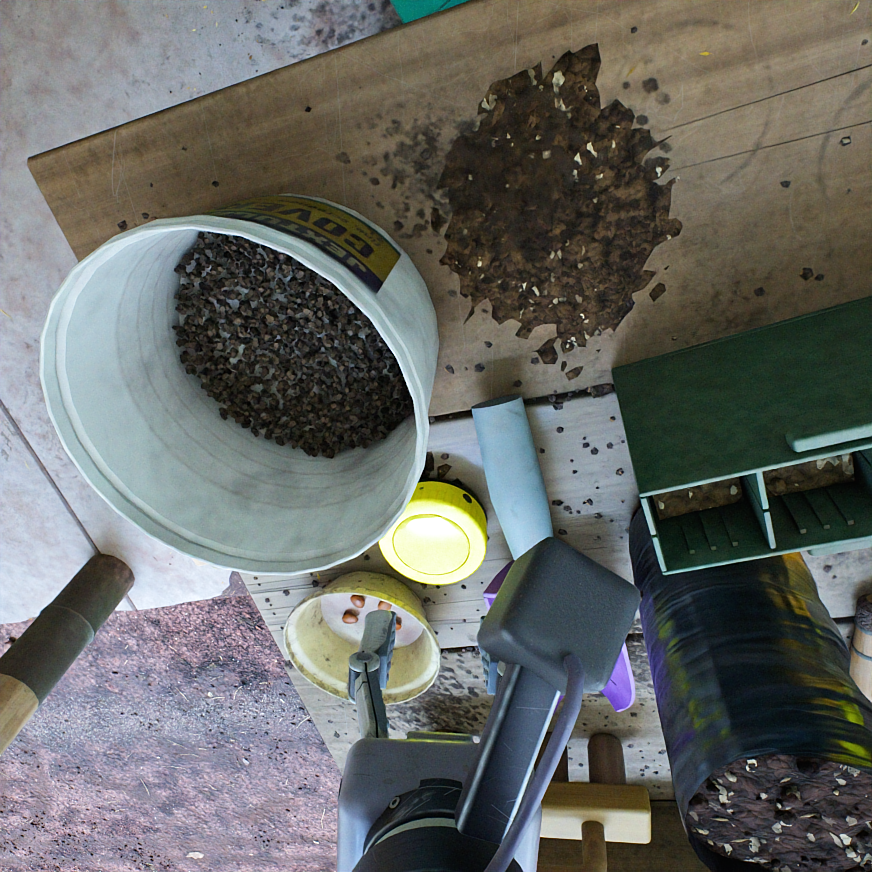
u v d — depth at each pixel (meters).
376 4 0.810
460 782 0.174
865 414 0.229
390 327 0.251
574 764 0.530
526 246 0.325
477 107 0.299
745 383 0.289
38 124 0.953
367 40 0.294
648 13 0.271
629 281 0.326
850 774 0.225
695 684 0.267
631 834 0.453
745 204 0.302
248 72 0.873
